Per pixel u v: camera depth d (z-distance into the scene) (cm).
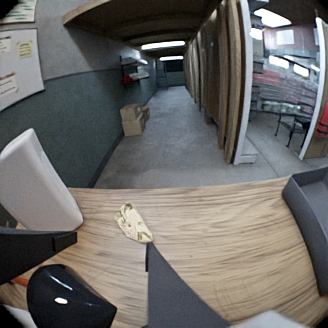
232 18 65.2
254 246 16.5
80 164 128.6
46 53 57.2
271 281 10.9
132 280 14.5
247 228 19.4
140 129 244.3
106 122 188.5
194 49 327.8
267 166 149.8
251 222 20.1
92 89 144.1
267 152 173.4
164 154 191.3
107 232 21.3
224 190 27.0
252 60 85.8
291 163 147.2
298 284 8.1
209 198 25.9
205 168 160.2
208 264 15.9
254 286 11.3
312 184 22.4
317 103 96.3
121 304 11.1
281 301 7.3
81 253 17.3
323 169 19.9
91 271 14.9
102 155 177.2
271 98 288.2
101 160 174.0
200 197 26.4
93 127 154.6
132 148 213.5
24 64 39.6
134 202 26.7
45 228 15.5
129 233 20.6
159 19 122.5
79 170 126.3
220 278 13.8
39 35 38.8
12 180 9.9
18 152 10.2
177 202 26.0
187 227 21.5
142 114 259.4
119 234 21.0
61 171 99.0
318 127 107.4
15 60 29.4
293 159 153.2
